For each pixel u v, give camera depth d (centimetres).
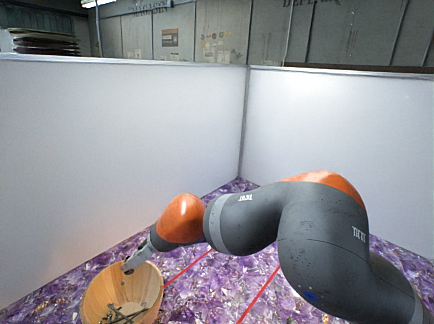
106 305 88.2
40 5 449.2
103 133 102.4
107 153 106.0
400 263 119.4
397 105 119.3
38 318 86.1
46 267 97.2
